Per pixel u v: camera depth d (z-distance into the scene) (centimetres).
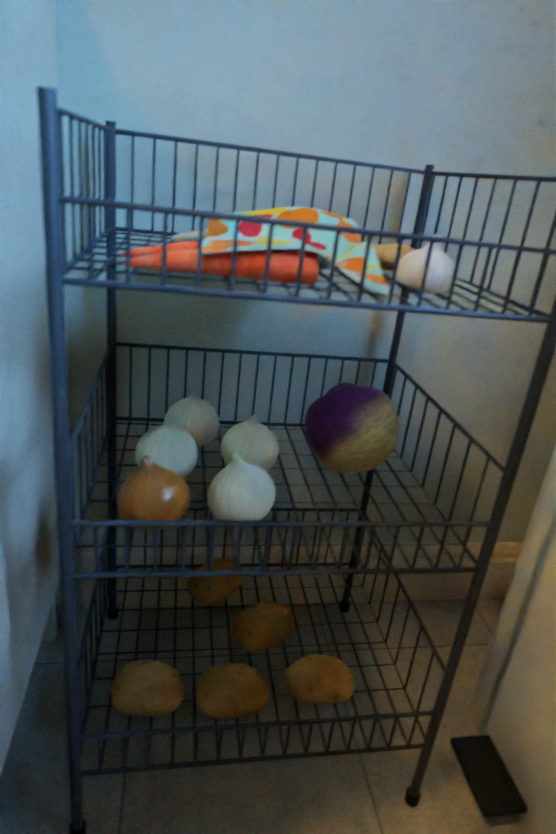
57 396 43.1
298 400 88.0
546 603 67.5
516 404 95.0
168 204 73.8
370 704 84.5
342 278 81.5
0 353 48.8
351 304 44.5
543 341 48.9
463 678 91.2
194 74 68.5
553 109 77.1
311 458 92.5
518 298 87.3
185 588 96.9
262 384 86.0
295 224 41.3
